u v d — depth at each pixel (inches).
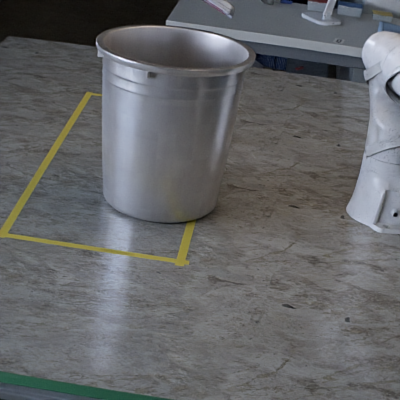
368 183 86.65
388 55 83.03
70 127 100.18
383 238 85.08
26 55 120.06
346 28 159.71
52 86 110.80
